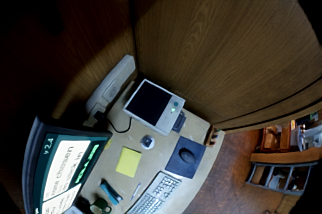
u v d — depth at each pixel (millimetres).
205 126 543
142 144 472
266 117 323
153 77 661
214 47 271
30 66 100
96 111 371
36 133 72
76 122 324
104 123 519
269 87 221
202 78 430
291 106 164
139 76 783
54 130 104
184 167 457
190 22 241
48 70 154
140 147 489
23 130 109
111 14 231
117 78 418
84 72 281
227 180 999
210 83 425
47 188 82
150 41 398
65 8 101
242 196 836
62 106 247
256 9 89
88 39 223
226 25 185
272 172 578
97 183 394
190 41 305
